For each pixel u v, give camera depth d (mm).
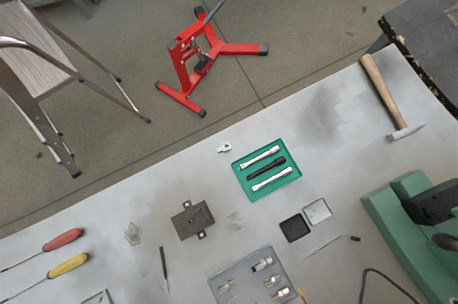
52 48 970
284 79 1641
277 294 655
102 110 1607
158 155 1552
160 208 706
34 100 880
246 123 751
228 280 669
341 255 682
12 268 681
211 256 683
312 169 725
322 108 758
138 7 1742
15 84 799
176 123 1590
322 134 743
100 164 1544
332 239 683
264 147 733
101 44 1692
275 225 697
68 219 702
